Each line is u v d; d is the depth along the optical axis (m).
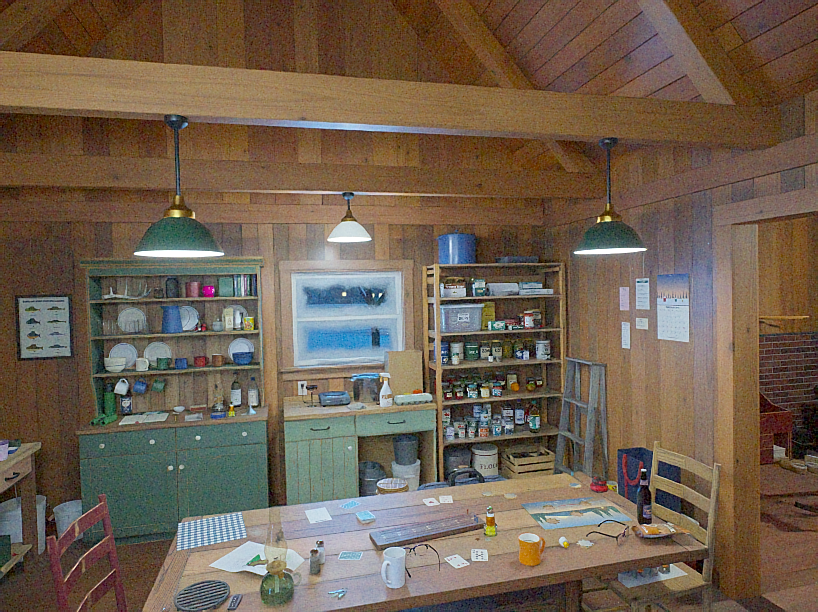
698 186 3.125
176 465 3.824
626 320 3.856
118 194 4.136
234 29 4.318
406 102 2.169
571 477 2.864
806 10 2.249
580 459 4.517
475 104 2.241
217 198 4.311
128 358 4.147
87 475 3.681
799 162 2.514
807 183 2.505
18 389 3.997
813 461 5.051
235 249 4.352
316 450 4.017
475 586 1.840
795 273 5.743
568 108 2.345
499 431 4.545
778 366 5.676
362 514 2.418
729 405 2.961
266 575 1.943
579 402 4.222
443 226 4.777
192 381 4.276
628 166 3.784
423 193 3.702
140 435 3.757
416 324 4.733
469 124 2.236
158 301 4.204
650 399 3.628
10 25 3.161
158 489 3.800
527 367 5.001
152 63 1.938
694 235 3.199
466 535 2.220
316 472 4.020
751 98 2.689
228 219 4.310
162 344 4.205
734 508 2.955
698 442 3.216
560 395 4.628
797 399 5.739
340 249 4.558
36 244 4.007
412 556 2.056
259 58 4.369
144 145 4.173
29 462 3.413
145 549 3.733
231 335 4.341
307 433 3.999
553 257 4.866
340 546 2.150
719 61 2.638
